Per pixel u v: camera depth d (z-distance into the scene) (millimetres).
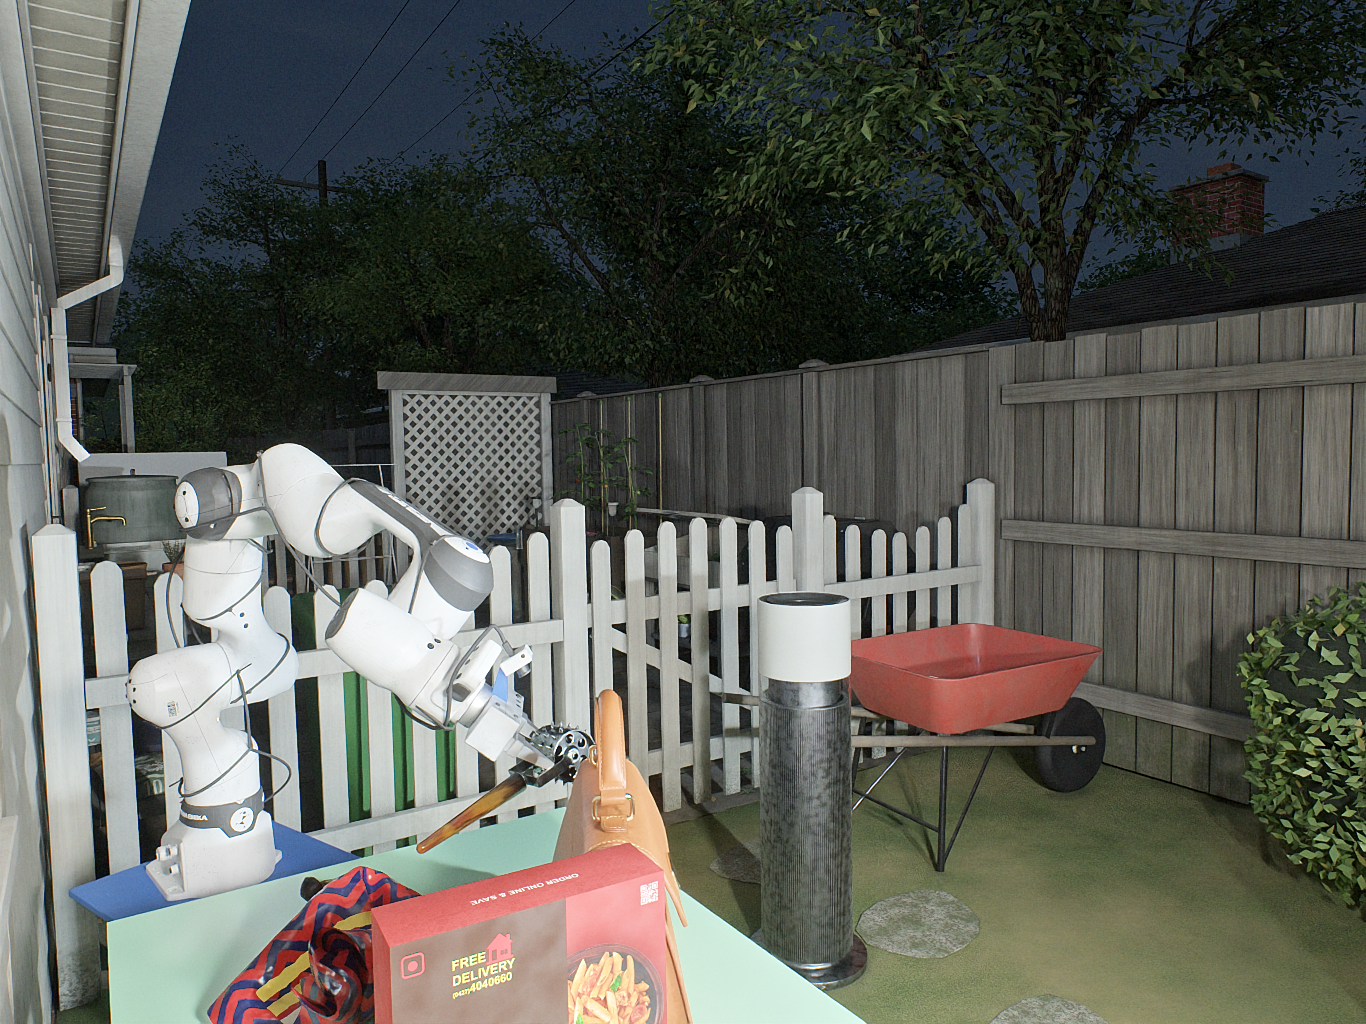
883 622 3801
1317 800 2543
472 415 7586
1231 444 3266
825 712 2254
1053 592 3896
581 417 7394
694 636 3271
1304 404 3066
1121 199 6336
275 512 1216
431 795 2757
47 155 3710
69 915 2228
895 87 4826
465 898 676
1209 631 3361
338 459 14548
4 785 1399
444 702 1018
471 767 2824
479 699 1048
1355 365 2906
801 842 2280
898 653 3399
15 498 2030
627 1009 704
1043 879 2806
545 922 666
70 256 5535
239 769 1439
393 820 2659
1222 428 3289
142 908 1382
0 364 1812
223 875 1422
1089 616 3761
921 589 3922
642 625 3148
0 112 2281
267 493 1227
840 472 4966
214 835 1422
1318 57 6909
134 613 2828
